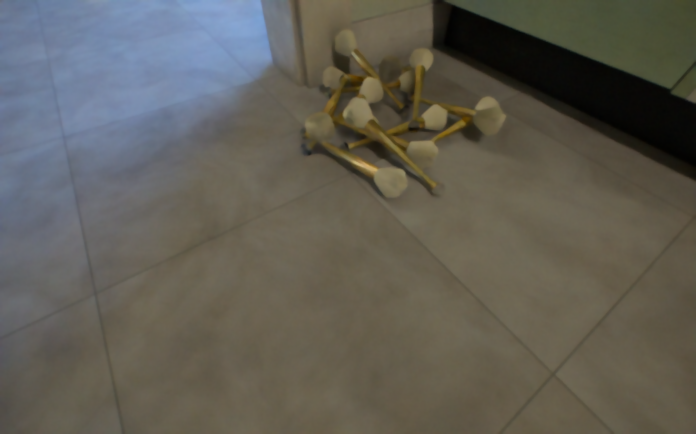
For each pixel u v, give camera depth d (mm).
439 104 501
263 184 415
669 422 252
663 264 347
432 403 257
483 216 387
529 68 582
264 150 460
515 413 254
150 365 271
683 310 313
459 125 474
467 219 384
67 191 400
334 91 511
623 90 482
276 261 340
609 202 407
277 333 291
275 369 271
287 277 328
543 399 261
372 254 348
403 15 595
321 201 398
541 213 392
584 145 483
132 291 315
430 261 344
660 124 465
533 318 305
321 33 516
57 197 394
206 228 367
